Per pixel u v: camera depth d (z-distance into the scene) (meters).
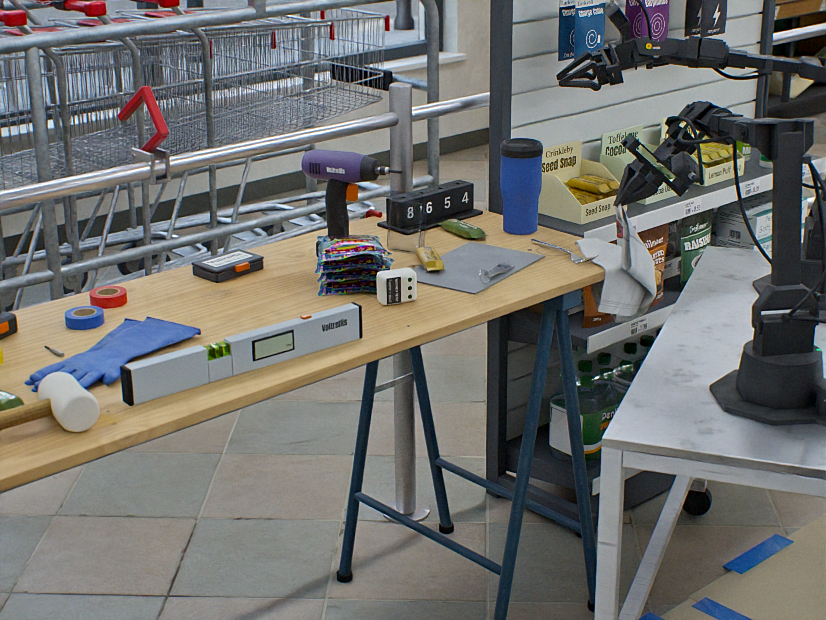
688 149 2.474
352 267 2.367
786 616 2.802
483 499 3.285
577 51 2.935
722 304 2.657
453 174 6.076
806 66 2.539
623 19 2.564
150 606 2.866
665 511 2.793
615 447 2.116
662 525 2.740
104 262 4.019
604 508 2.157
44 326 2.256
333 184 2.512
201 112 4.719
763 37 3.567
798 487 2.036
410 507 3.201
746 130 2.181
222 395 1.990
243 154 2.635
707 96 3.481
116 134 4.464
